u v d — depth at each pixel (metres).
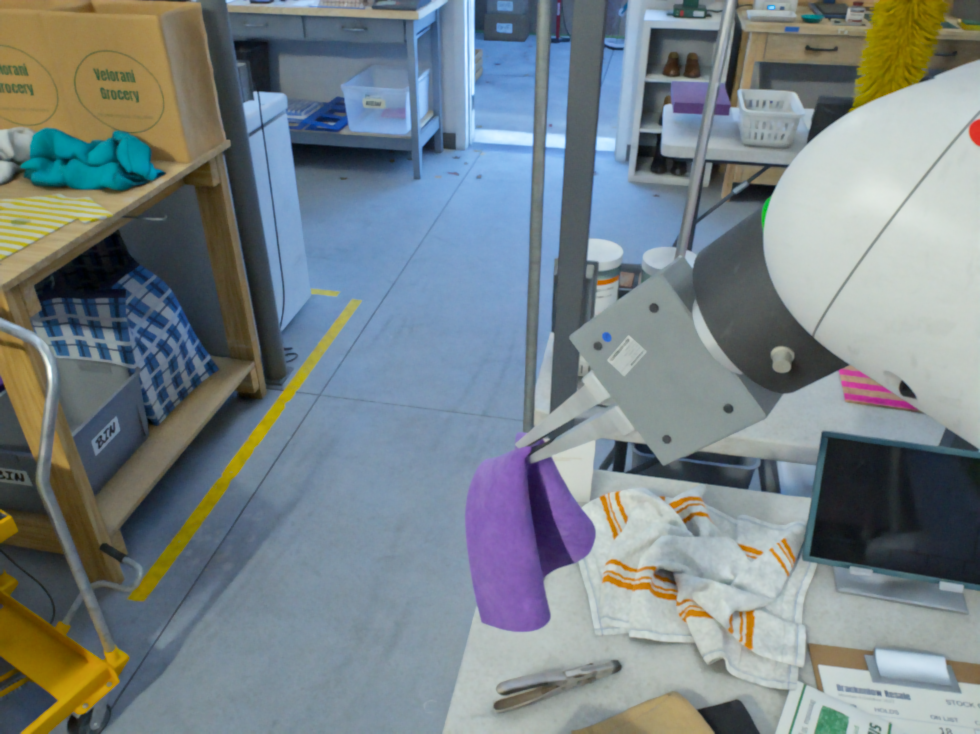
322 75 4.860
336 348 2.945
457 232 3.853
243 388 2.603
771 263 0.271
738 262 0.415
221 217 2.309
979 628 0.995
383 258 3.603
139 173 1.908
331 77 4.855
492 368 2.834
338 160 4.753
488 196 4.260
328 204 4.156
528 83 6.366
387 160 4.756
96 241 1.887
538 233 1.075
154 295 2.309
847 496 1.038
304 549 2.092
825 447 1.037
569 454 1.133
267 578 2.008
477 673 0.938
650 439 0.518
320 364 2.852
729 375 0.465
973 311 0.226
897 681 0.923
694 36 4.320
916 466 1.018
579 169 1.048
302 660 1.803
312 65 4.839
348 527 2.161
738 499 1.193
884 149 0.234
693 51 4.361
